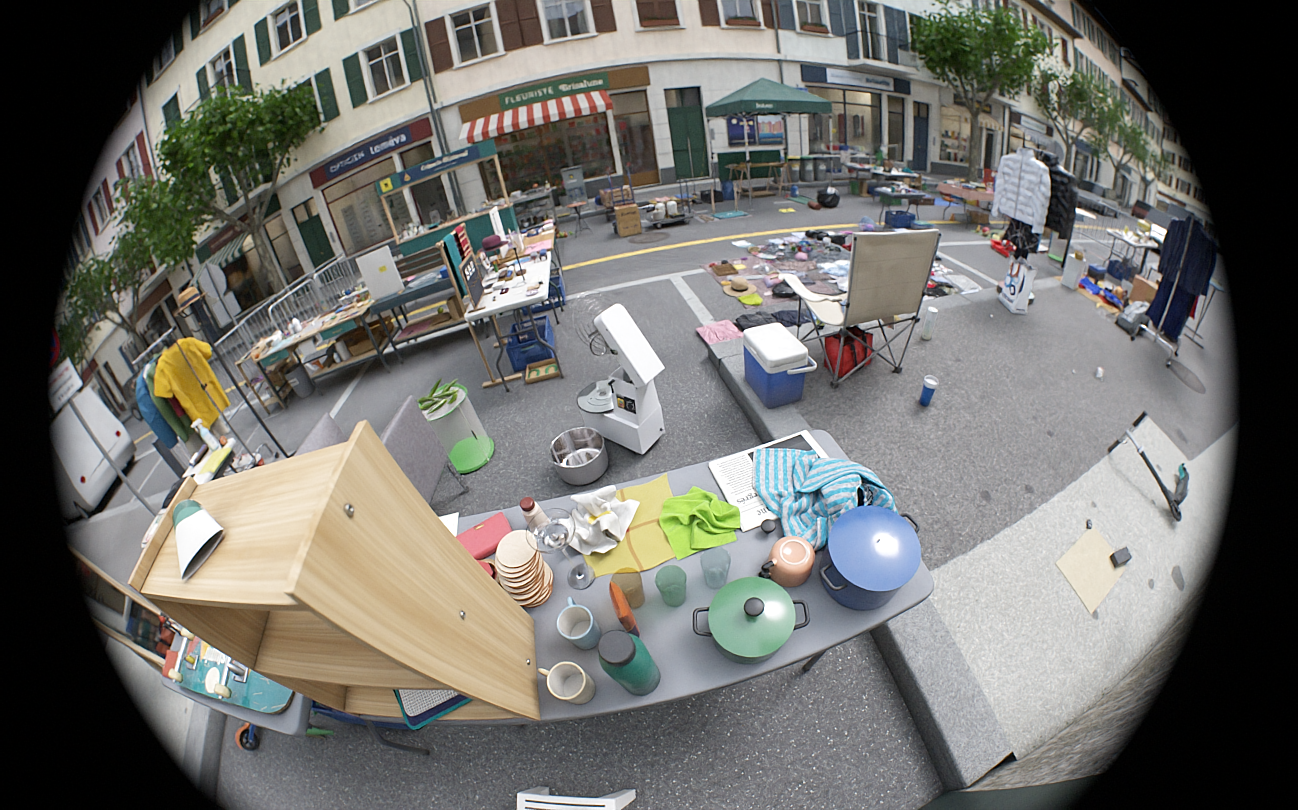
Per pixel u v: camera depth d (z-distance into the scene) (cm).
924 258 169.0
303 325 354.3
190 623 27.2
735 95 630.6
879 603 63.8
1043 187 189.9
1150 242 254.0
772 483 97.9
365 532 34.7
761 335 213.1
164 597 20.8
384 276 321.9
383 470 41.7
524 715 54.2
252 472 39.2
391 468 43.7
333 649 42.3
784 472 100.0
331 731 91.6
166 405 146.5
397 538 40.5
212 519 28.8
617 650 49.6
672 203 629.1
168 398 143.9
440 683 37.5
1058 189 191.4
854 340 217.6
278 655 39.5
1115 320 214.7
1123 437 113.8
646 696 61.8
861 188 764.3
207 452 162.4
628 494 104.4
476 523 102.5
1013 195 228.4
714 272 424.1
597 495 96.9
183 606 27.2
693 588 79.9
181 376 153.2
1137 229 262.2
